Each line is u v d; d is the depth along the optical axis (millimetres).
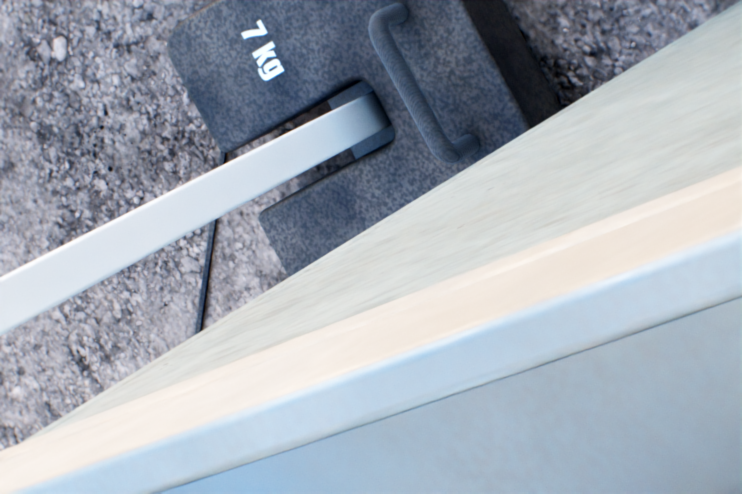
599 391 385
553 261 364
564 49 1240
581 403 388
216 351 540
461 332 338
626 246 338
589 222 428
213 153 1423
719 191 350
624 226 365
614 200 445
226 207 1120
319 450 429
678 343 371
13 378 1624
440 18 1209
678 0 1186
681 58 820
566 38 1236
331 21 1252
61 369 1588
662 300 313
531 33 1249
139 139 1457
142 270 1501
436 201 690
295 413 363
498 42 1216
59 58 1466
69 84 1476
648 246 326
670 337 372
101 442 423
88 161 1492
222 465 378
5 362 1622
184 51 1324
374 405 352
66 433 477
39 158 1519
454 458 410
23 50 1489
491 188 634
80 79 1468
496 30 1219
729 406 370
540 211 497
